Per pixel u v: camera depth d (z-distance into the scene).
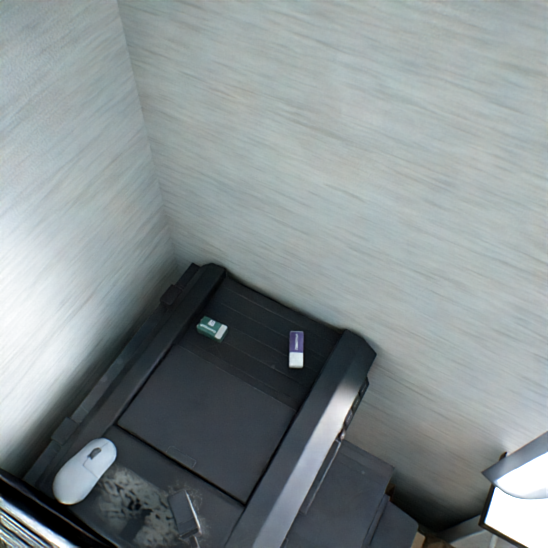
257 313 0.909
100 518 0.705
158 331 0.866
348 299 0.828
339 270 0.780
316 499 0.879
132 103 0.710
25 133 0.567
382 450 1.258
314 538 0.846
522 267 0.588
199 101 0.659
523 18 0.395
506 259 0.591
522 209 0.529
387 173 0.588
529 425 0.831
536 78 0.424
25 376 0.761
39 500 0.694
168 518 0.707
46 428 0.877
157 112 0.719
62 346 0.815
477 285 0.649
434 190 0.571
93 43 0.598
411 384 0.932
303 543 0.842
